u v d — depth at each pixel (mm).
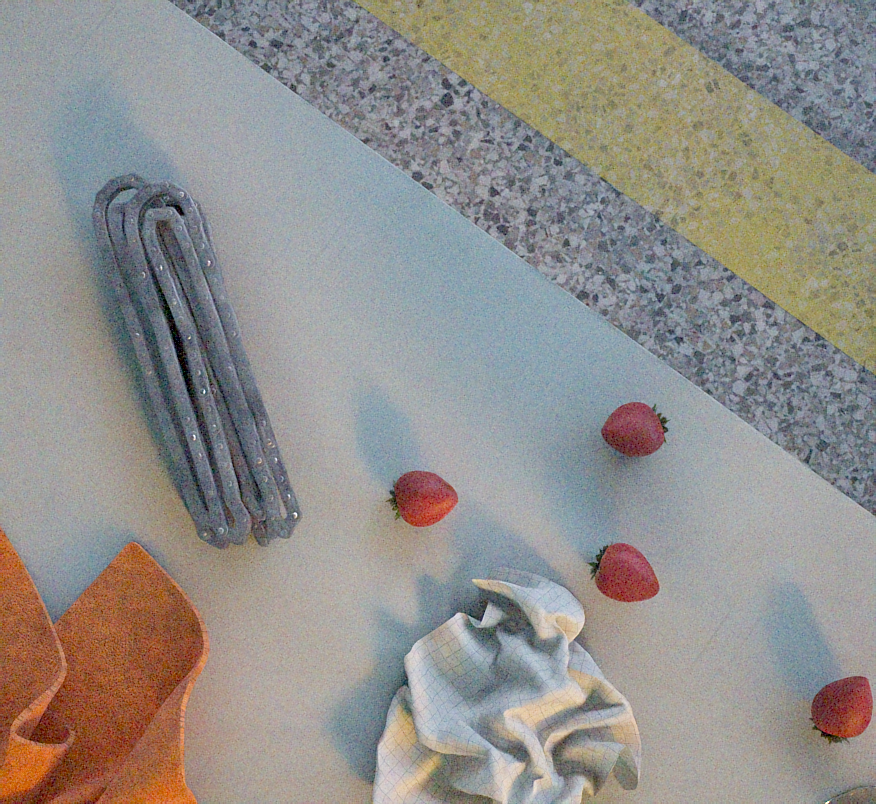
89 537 522
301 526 522
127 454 527
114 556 521
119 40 550
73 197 541
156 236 512
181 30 550
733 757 507
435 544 520
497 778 478
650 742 508
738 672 511
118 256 538
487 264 535
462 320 532
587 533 520
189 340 501
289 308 534
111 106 546
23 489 525
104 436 528
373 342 531
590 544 519
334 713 512
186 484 502
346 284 535
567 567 518
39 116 546
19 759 468
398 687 513
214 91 547
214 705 513
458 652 505
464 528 521
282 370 530
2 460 527
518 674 500
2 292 536
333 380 529
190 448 496
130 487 525
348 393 529
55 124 546
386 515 522
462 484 523
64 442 528
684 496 521
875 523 518
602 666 512
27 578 516
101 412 529
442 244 536
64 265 537
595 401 527
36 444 528
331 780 508
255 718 512
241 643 516
